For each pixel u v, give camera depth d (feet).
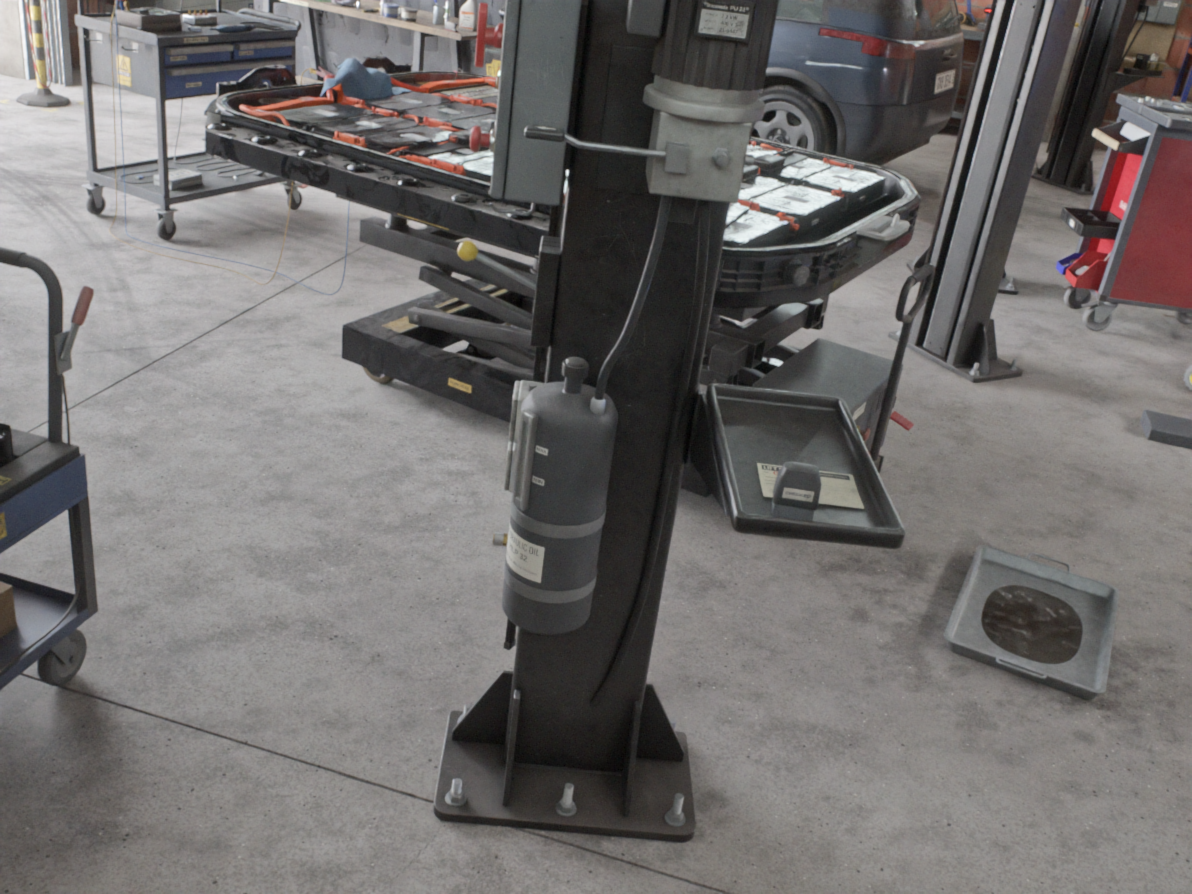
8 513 6.916
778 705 8.902
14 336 13.174
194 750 7.720
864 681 9.310
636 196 6.138
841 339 16.464
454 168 10.736
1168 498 13.076
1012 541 11.718
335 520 10.504
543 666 7.502
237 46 16.561
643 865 7.305
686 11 5.058
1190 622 10.736
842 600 10.345
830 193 11.929
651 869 7.295
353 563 9.922
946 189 15.508
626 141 5.984
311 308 15.048
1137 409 15.432
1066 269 18.545
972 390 15.315
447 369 12.287
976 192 15.165
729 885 7.244
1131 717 9.316
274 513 10.484
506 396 11.997
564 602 6.548
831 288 10.171
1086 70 27.039
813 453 6.067
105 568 9.421
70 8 25.711
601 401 6.094
